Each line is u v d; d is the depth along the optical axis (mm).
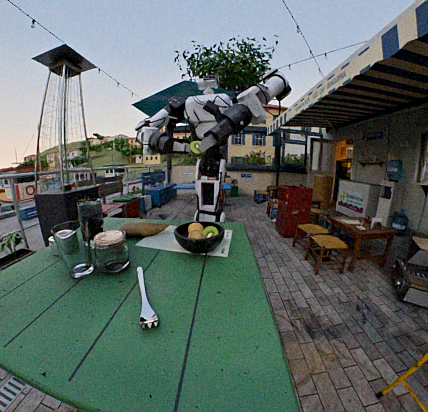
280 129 5262
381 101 2059
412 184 2084
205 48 5187
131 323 232
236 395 136
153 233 586
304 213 2275
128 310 258
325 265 1616
